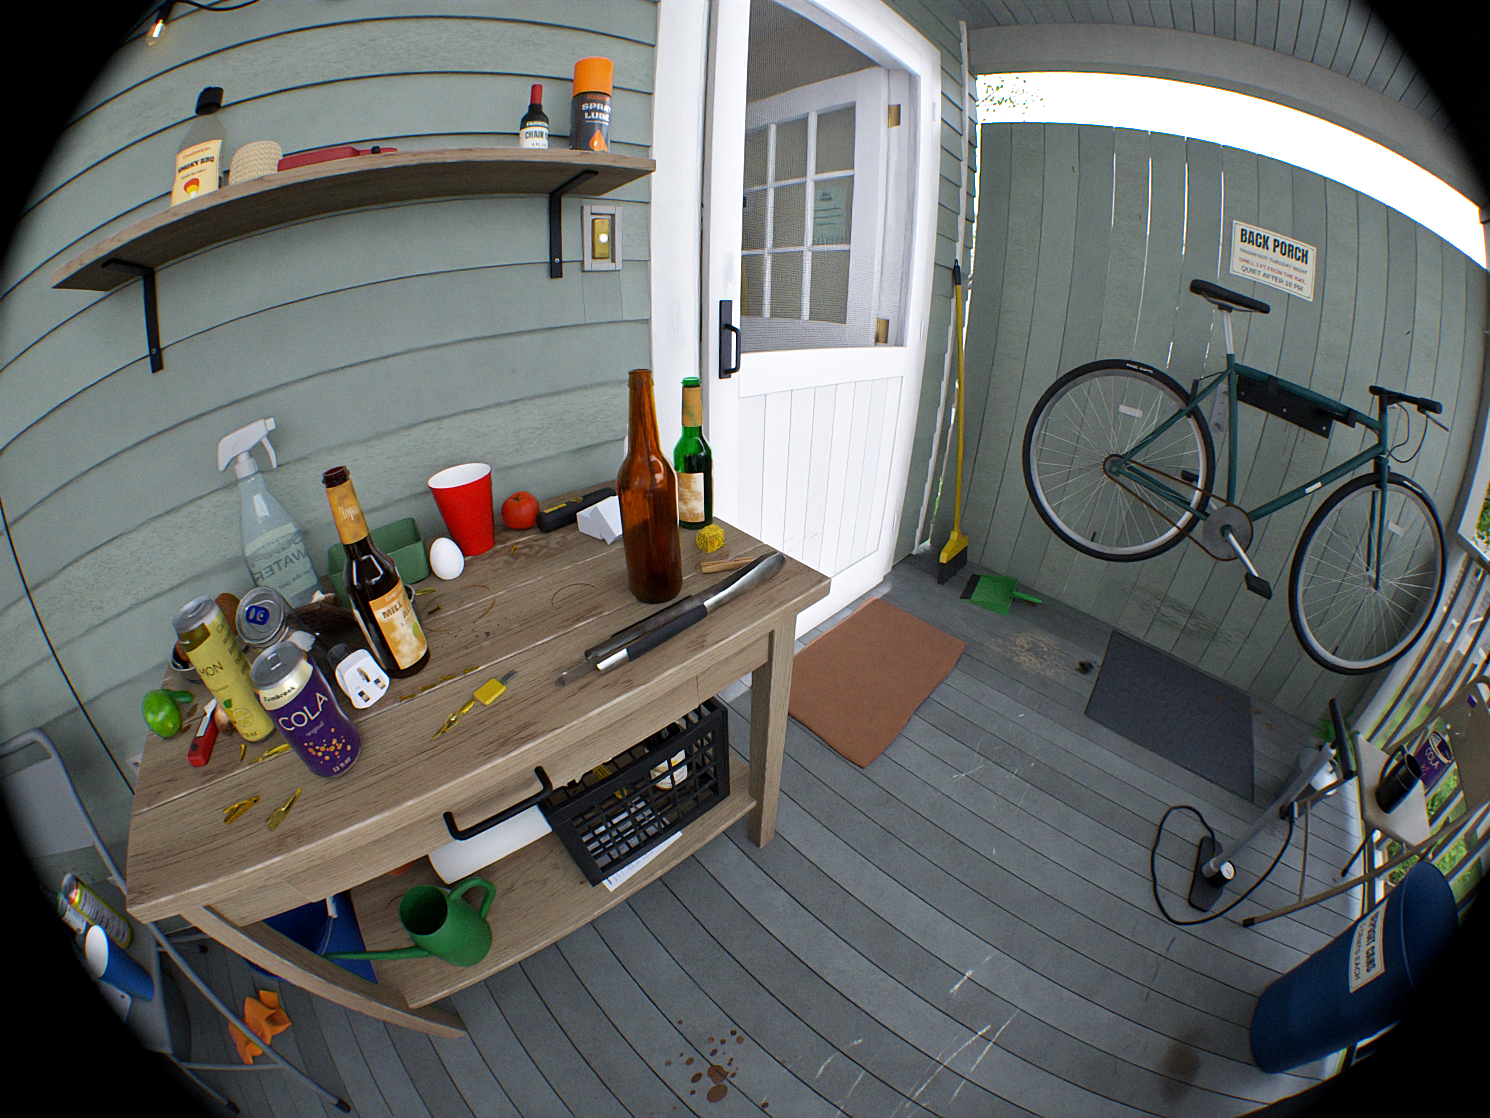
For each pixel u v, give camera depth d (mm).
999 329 1672
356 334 488
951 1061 459
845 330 1628
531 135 457
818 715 1302
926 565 2085
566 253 671
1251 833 556
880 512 1717
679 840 757
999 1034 489
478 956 471
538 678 426
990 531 1998
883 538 1799
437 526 689
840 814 1020
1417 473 483
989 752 1164
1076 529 1685
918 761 1156
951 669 1467
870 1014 579
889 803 1043
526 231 610
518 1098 348
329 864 250
